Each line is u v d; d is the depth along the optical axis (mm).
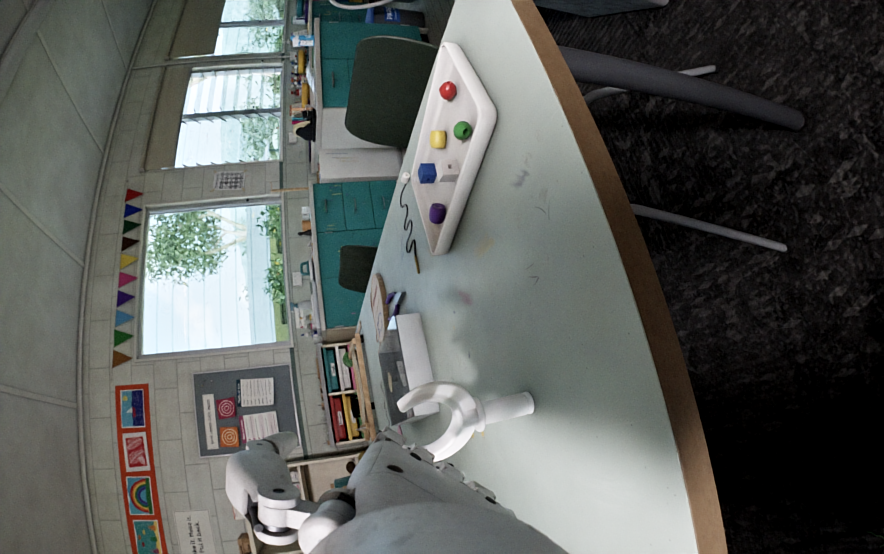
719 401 854
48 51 2094
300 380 3127
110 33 3124
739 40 702
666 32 886
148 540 2296
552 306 308
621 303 235
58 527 1792
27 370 1909
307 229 3393
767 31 634
